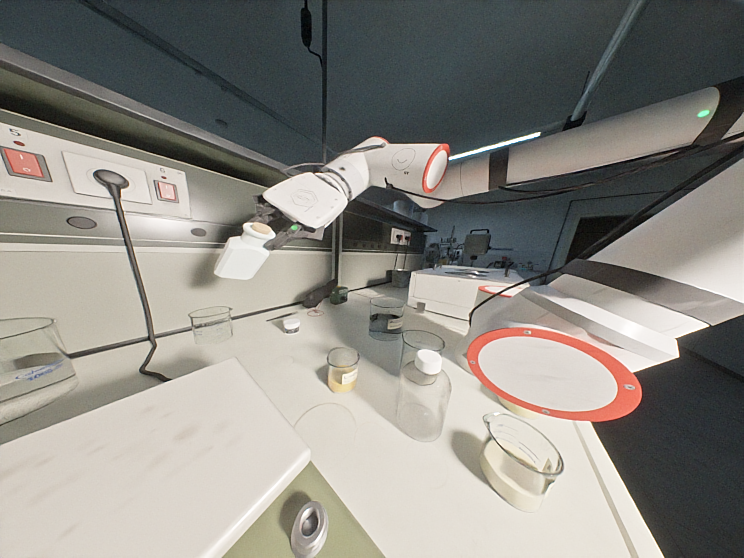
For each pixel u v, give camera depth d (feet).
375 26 3.432
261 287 1.868
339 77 4.471
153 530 0.279
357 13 3.254
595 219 12.544
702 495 2.194
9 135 0.812
